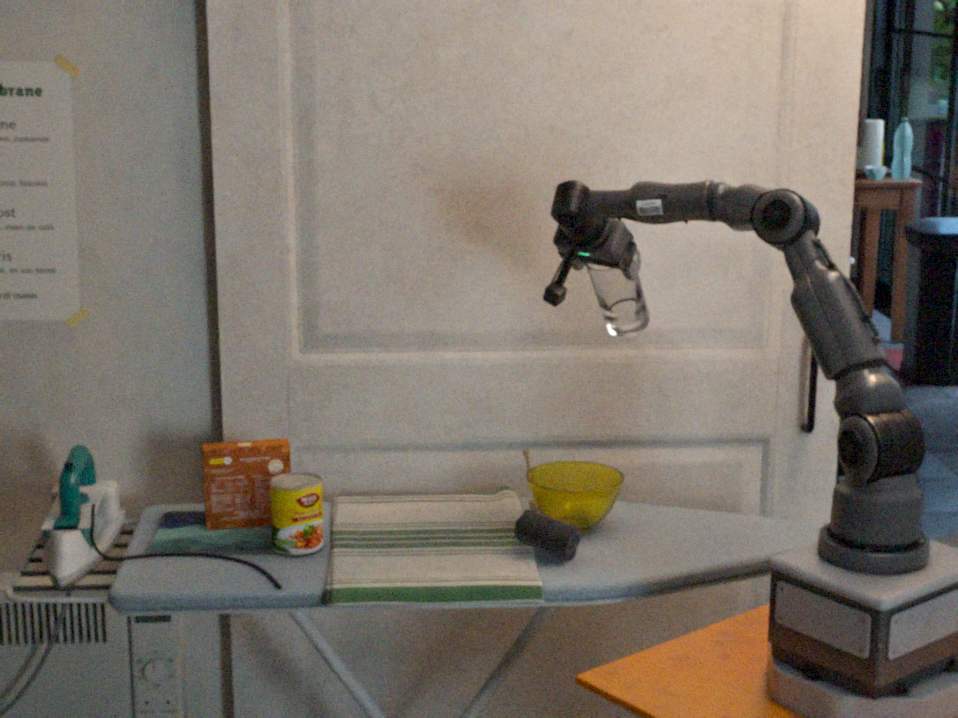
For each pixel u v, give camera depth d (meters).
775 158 2.553
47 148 2.517
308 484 2.289
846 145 2.546
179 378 2.625
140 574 2.224
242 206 2.506
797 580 1.839
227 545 2.326
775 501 2.689
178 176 2.543
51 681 2.637
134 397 2.628
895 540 1.815
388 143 2.500
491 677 2.451
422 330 2.579
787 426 2.658
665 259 2.576
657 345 2.618
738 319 2.610
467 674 2.735
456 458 2.640
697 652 2.019
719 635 2.070
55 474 2.651
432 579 2.194
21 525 2.669
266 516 2.401
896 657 1.779
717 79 2.510
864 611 1.767
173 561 2.272
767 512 2.696
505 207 2.538
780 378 2.636
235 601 2.164
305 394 2.589
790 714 1.852
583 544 2.344
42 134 2.511
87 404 2.625
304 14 2.446
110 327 2.596
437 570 2.235
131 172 2.536
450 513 2.467
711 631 2.082
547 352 2.606
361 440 2.615
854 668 1.792
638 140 2.525
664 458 2.663
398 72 2.474
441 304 2.570
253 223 2.514
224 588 2.175
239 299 2.543
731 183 2.553
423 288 2.562
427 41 2.465
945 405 6.313
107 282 2.577
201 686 2.763
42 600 2.180
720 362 2.622
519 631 2.721
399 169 2.512
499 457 2.645
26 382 2.609
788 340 2.620
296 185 2.513
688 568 2.254
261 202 2.507
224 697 2.771
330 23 2.449
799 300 1.884
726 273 2.589
